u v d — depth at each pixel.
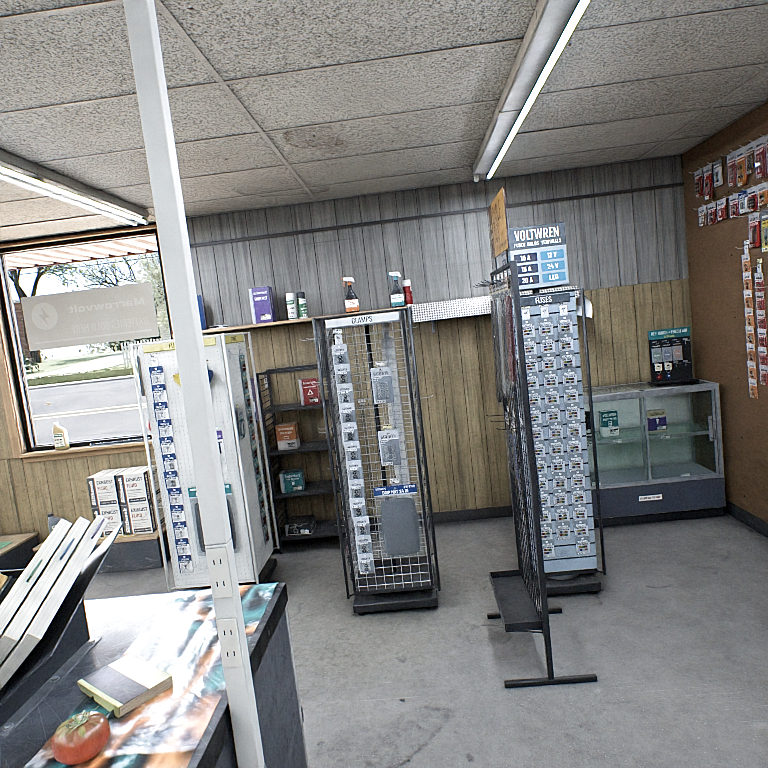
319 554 4.372
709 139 3.958
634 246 4.446
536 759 2.157
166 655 1.247
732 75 2.841
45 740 1.018
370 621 3.299
